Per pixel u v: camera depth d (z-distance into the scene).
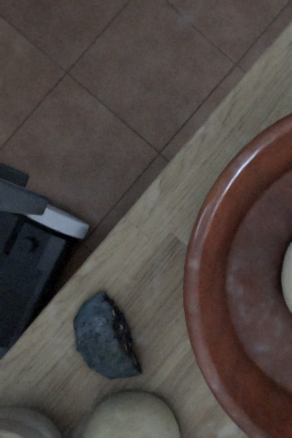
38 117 1.249
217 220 0.377
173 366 0.454
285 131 0.368
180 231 0.451
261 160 0.382
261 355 0.447
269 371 0.446
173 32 1.274
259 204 0.442
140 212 0.447
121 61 1.264
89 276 0.444
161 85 1.275
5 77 1.238
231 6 1.286
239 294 0.444
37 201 0.393
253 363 0.439
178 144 1.283
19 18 1.237
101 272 0.445
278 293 0.448
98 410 0.421
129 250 0.447
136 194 1.277
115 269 0.446
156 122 1.276
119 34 1.261
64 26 1.248
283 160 0.412
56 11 1.245
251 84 0.453
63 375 0.445
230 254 0.438
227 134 0.452
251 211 0.440
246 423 0.368
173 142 1.282
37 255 1.051
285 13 1.299
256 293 0.446
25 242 1.012
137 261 0.448
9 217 1.085
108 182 1.270
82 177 1.263
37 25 1.242
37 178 1.253
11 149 1.245
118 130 1.268
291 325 0.450
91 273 0.444
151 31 1.268
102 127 1.264
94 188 1.267
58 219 1.071
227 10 1.285
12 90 1.241
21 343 0.440
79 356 0.445
